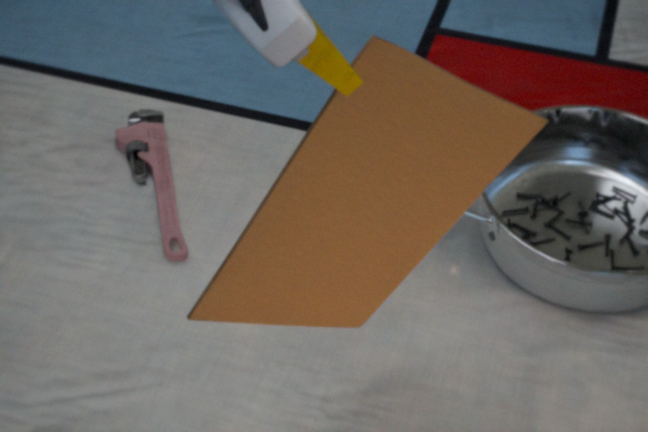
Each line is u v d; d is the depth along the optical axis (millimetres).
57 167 1153
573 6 1402
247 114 1224
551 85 1265
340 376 931
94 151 1174
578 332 969
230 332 971
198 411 903
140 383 927
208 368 939
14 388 923
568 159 1140
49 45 1337
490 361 943
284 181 677
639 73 1283
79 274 1028
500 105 722
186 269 1033
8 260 1044
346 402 910
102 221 1086
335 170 698
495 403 908
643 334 967
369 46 617
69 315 988
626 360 943
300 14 491
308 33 498
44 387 924
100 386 924
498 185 1112
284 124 1209
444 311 989
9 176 1142
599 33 1352
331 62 593
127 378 931
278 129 1202
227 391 919
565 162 1141
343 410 903
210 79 1278
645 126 1075
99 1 1418
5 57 1317
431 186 765
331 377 931
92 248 1056
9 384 926
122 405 908
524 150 1114
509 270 998
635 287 935
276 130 1201
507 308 992
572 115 1097
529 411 902
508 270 1000
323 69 595
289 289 776
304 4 1409
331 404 908
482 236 1043
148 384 926
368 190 734
